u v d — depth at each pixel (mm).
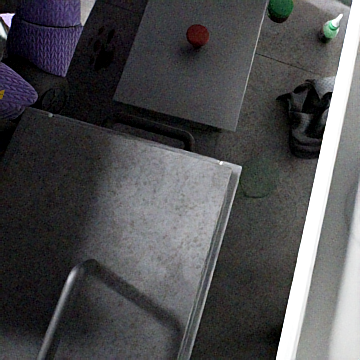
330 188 318
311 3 747
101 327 311
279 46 707
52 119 339
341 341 291
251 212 622
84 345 305
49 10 461
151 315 322
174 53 551
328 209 313
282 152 660
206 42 535
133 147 350
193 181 357
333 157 313
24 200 318
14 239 310
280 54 703
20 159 325
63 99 506
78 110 591
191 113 537
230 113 551
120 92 518
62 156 334
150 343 317
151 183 347
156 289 328
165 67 543
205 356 556
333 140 318
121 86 521
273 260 613
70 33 486
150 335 319
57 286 310
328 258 304
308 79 662
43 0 455
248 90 671
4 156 329
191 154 366
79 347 304
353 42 346
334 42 739
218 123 543
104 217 331
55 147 334
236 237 606
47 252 314
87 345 306
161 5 563
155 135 612
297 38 721
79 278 276
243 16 593
